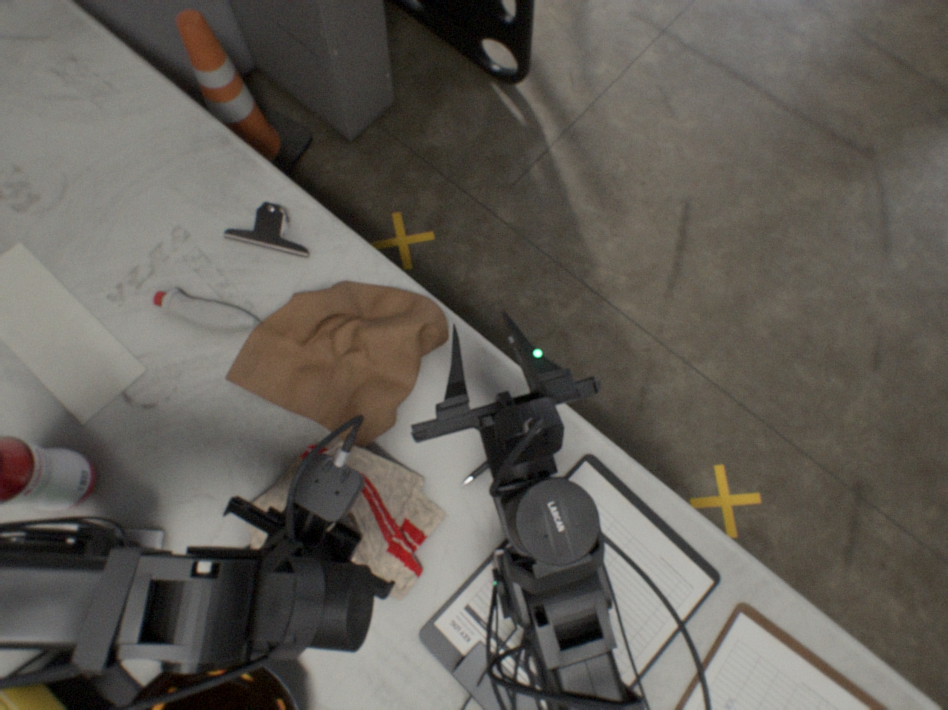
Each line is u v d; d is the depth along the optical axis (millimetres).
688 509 789
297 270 863
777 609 758
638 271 1703
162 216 879
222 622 376
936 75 1941
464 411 525
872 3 2016
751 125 1859
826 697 728
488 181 1767
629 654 487
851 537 1516
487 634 590
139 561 367
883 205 1796
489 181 1767
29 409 792
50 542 558
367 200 1733
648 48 1927
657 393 1604
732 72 1913
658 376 1617
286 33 1542
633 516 780
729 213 1768
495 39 1691
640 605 749
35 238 861
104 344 820
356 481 505
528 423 418
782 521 1521
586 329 1647
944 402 1627
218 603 377
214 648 371
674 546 771
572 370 1613
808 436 1586
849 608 1467
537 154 1799
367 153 1777
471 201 1746
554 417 439
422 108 1829
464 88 1856
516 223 1731
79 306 834
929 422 1610
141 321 833
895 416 1611
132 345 822
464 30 1763
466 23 1743
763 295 1697
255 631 419
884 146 1856
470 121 1823
